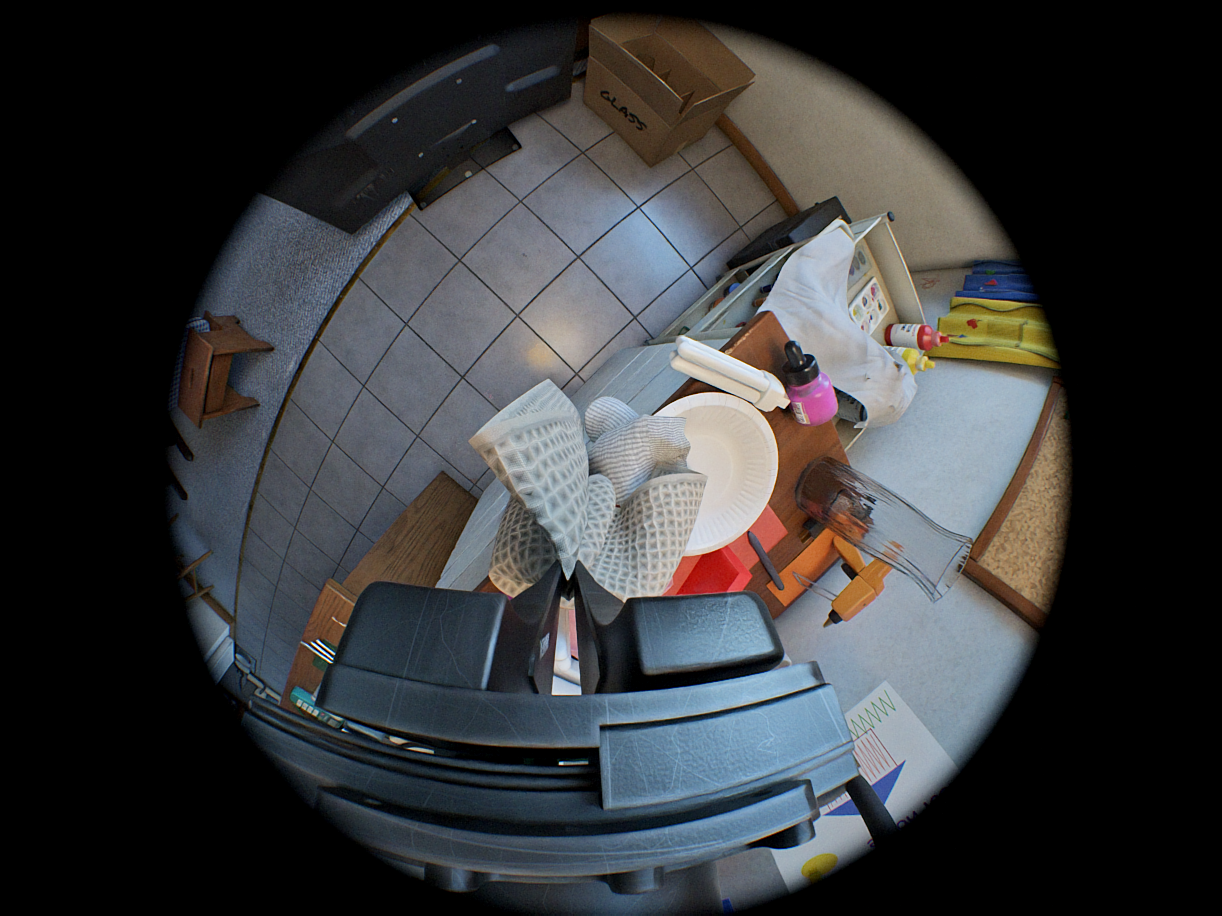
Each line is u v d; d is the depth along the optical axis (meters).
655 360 0.522
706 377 0.262
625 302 1.051
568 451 0.163
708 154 0.863
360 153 0.429
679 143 0.773
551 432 0.153
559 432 0.163
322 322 0.838
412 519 0.827
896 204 0.572
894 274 0.447
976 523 0.290
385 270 0.838
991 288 0.394
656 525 0.233
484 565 0.432
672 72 0.595
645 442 0.267
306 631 0.489
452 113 0.490
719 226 0.987
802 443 0.334
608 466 0.281
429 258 0.862
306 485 1.040
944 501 0.352
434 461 1.131
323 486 1.060
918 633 0.282
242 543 1.032
